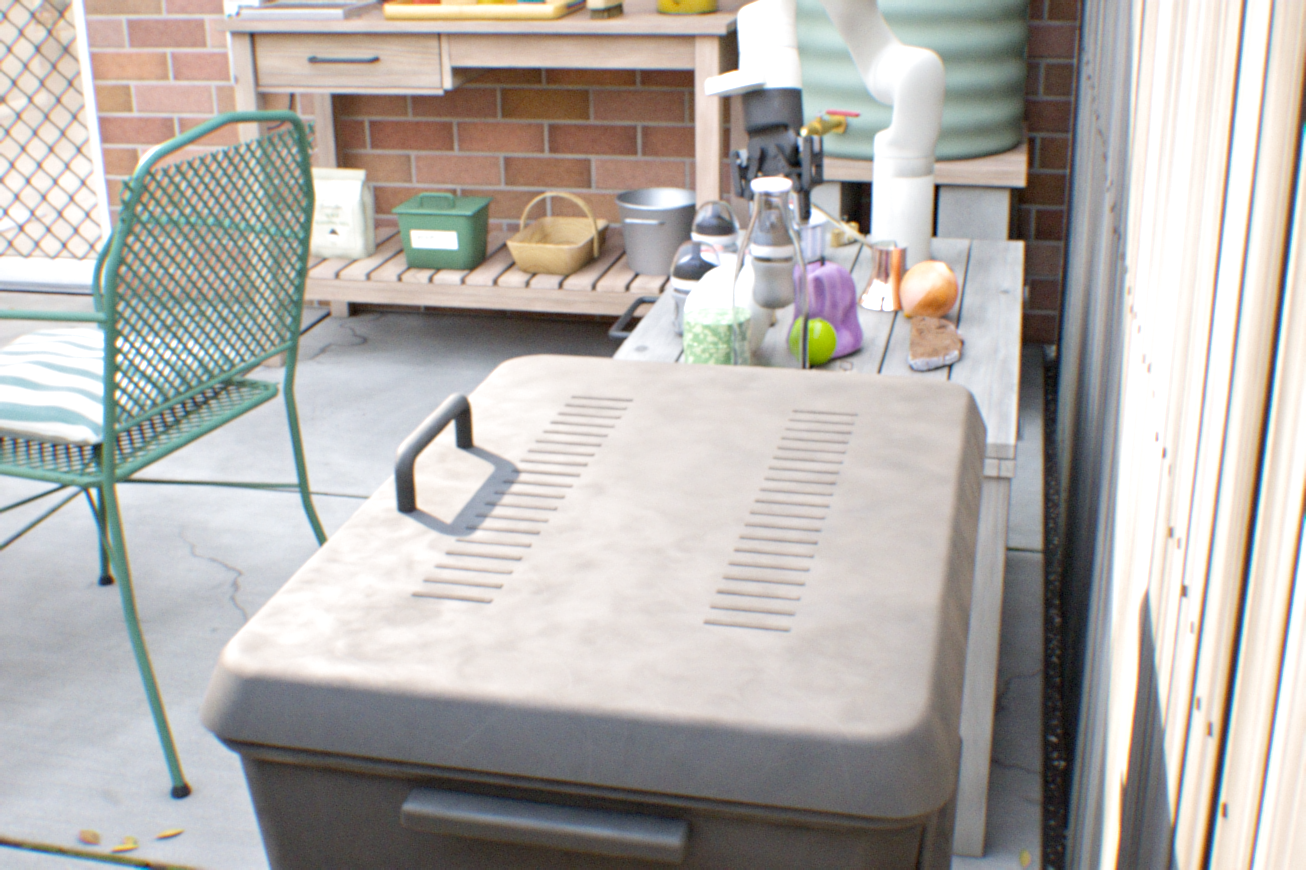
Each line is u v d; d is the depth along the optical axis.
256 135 3.646
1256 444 0.724
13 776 2.187
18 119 4.426
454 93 4.019
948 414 1.243
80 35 4.286
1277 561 0.653
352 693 0.874
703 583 0.977
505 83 3.979
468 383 3.705
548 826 0.850
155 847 2.030
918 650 0.892
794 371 1.347
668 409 1.266
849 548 1.019
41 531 2.964
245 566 2.808
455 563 1.010
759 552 1.015
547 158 4.021
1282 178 0.697
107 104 4.258
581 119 3.965
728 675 0.871
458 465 1.164
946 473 1.132
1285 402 0.661
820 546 1.023
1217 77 0.951
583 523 1.064
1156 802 1.041
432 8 3.453
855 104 3.207
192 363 2.132
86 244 4.511
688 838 0.842
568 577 0.988
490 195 4.091
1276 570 0.654
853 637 0.908
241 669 0.893
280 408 3.571
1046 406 3.521
